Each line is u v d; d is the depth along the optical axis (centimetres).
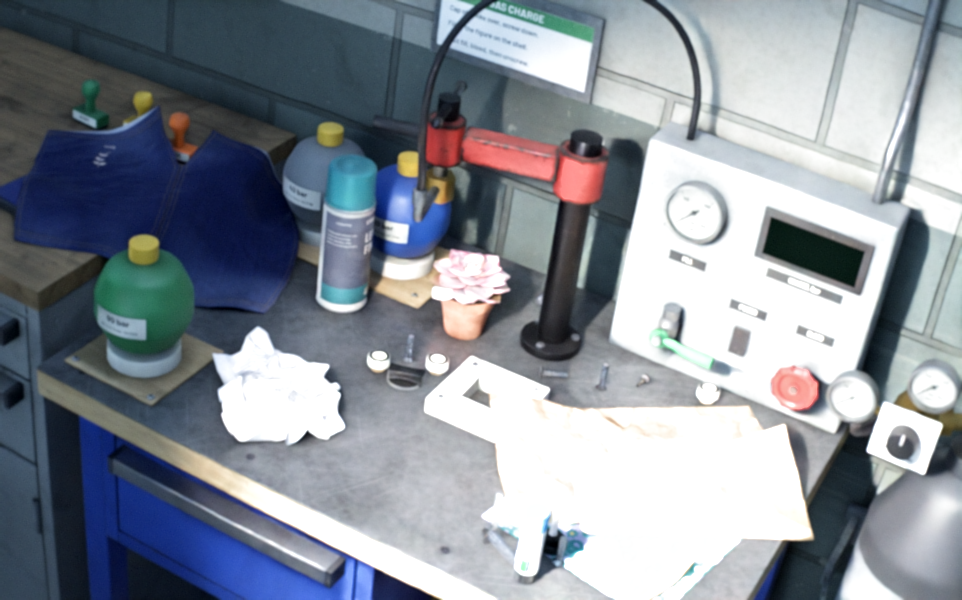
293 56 209.5
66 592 202.1
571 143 172.9
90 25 227.1
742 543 160.1
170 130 211.6
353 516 156.6
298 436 164.7
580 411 177.0
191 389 171.8
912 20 162.3
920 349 179.7
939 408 155.0
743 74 176.2
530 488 163.8
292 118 214.5
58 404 185.2
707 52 177.4
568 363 185.9
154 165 201.0
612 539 158.1
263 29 210.1
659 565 155.4
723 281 178.2
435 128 170.3
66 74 224.0
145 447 167.0
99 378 170.8
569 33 184.9
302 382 172.6
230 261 195.5
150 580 223.4
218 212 198.6
